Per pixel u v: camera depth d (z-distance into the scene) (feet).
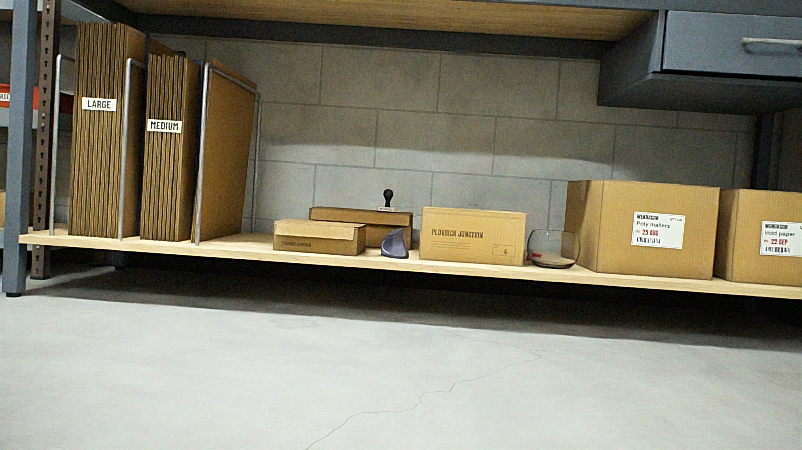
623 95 6.413
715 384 4.397
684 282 5.464
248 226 7.829
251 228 7.462
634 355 5.083
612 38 7.228
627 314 6.949
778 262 5.689
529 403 3.723
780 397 4.191
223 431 3.011
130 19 7.439
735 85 5.518
